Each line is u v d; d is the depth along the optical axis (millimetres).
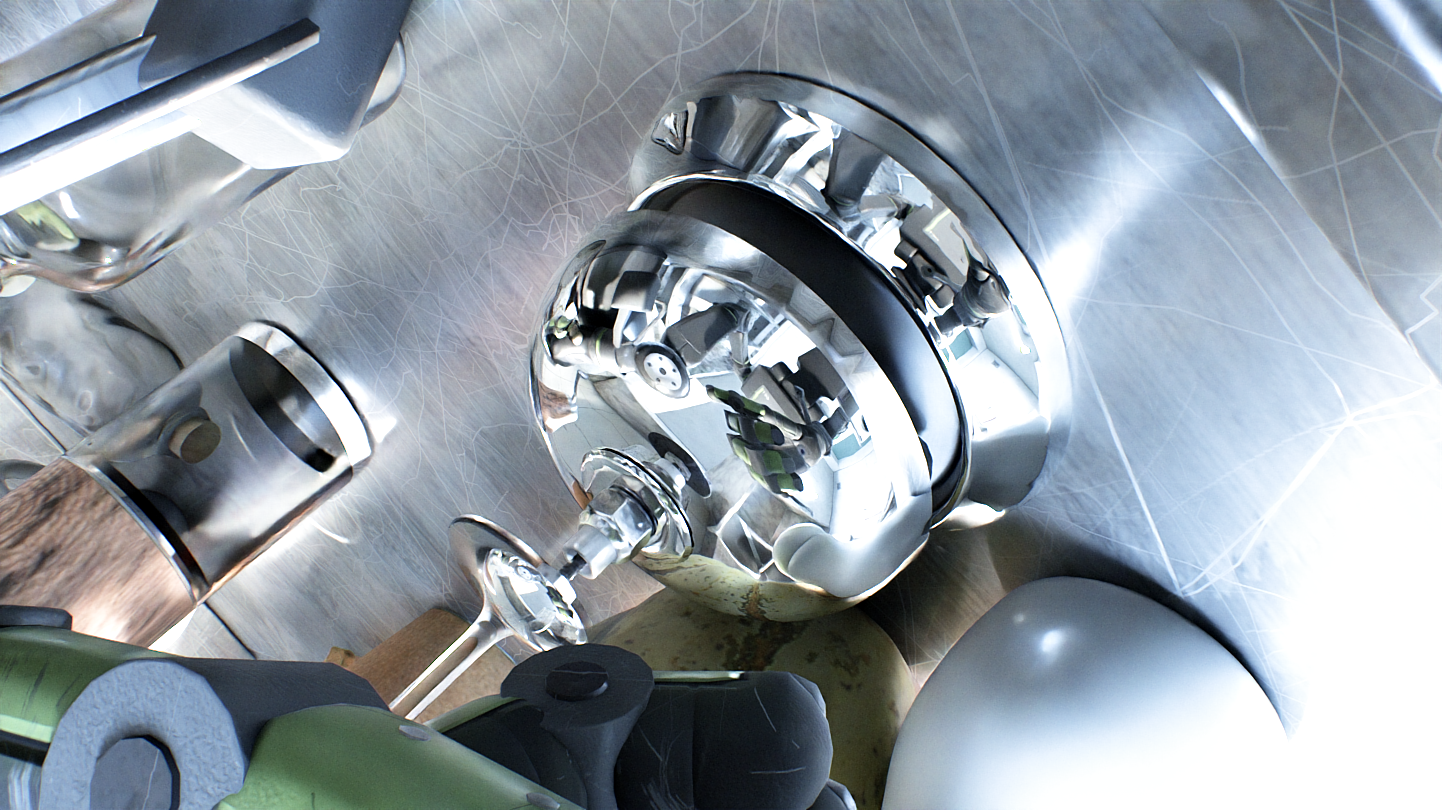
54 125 168
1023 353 196
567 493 340
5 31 394
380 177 302
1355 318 165
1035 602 221
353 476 410
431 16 251
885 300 201
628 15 216
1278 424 182
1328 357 171
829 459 184
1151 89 163
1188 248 174
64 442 692
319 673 100
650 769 126
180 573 368
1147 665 206
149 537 361
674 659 239
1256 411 183
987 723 205
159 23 170
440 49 256
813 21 191
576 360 194
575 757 125
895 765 218
